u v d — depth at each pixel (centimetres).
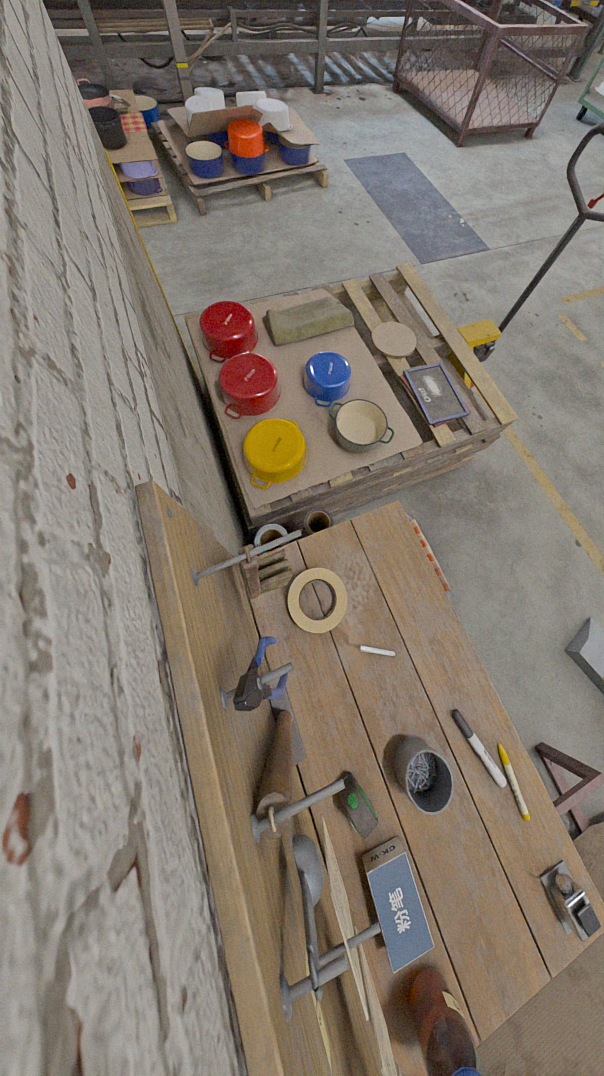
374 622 74.7
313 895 27.3
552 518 180.9
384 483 148.8
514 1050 84.2
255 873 22.1
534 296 258.3
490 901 57.7
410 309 187.0
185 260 241.0
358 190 299.0
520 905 57.9
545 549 173.2
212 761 21.6
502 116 358.1
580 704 145.0
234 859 19.8
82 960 10.7
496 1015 52.5
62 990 9.8
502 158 347.8
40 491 16.5
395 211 290.2
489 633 153.8
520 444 199.2
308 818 51.4
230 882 19.4
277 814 24.8
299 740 50.0
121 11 288.2
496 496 183.5
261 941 19.5
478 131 344.1
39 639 13.4
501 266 270.5
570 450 200.6
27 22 51.6
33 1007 8.9
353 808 56.3
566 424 208.6
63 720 13.2
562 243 133.8
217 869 19.6
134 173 232.9
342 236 268.9
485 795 63.7
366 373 148.5
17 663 12.0
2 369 16.8
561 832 62.4
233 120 257.8
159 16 297.9
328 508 153.3
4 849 9.5
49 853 10.8
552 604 161.8
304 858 28.3
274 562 50.7
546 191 327.2
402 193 303.2
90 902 11.7
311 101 364.5
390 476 144.5
